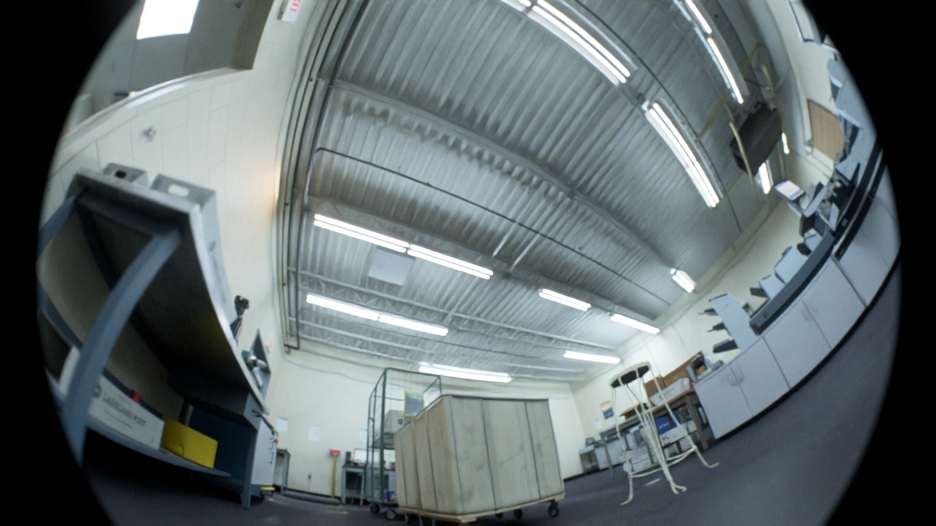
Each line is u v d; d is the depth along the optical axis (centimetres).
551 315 546.4
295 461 342.3
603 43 161.0
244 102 107.9
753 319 128.6
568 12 141.1
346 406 475.1
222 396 94.8
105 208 21.1
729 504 28.9
